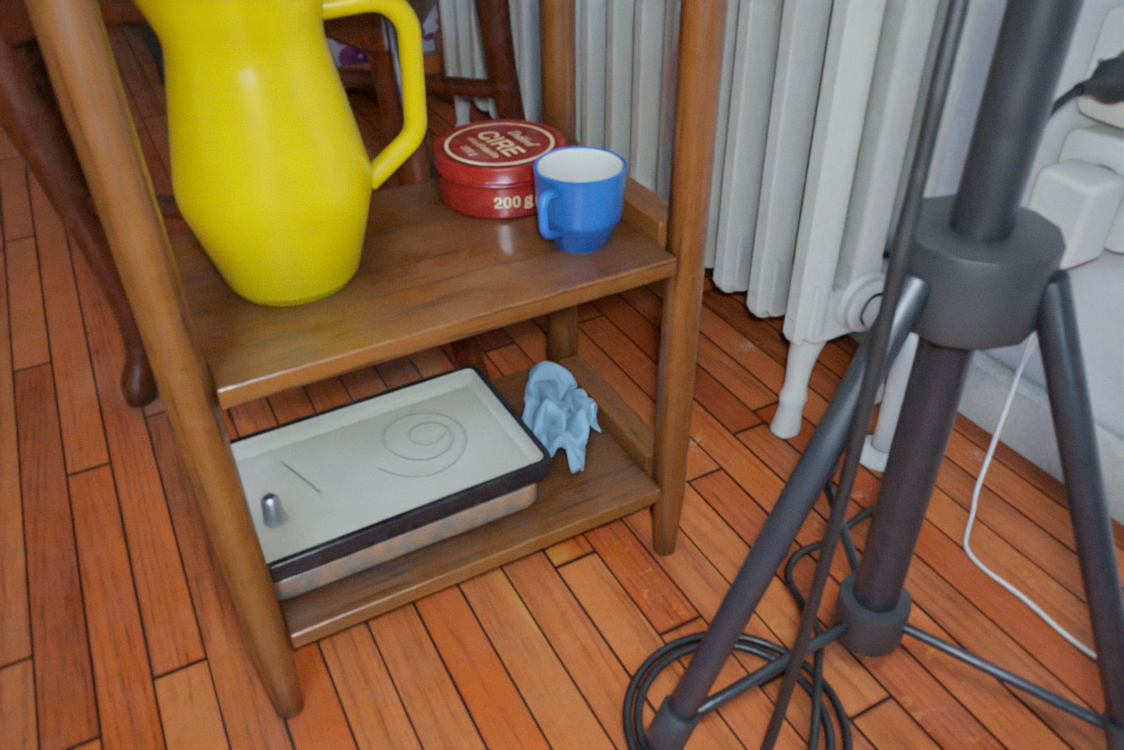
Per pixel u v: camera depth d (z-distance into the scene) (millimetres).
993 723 649
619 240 625
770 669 492
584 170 625
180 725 657
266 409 957
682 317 634
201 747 642
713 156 573
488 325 557
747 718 655
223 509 530
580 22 1050
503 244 623
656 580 761
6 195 1401
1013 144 341
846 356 1021
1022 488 844
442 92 1096
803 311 819
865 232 797
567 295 575
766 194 811
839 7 671
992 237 364
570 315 827
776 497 839
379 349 528
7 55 730
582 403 775
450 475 699
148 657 707
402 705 670
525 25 1144
